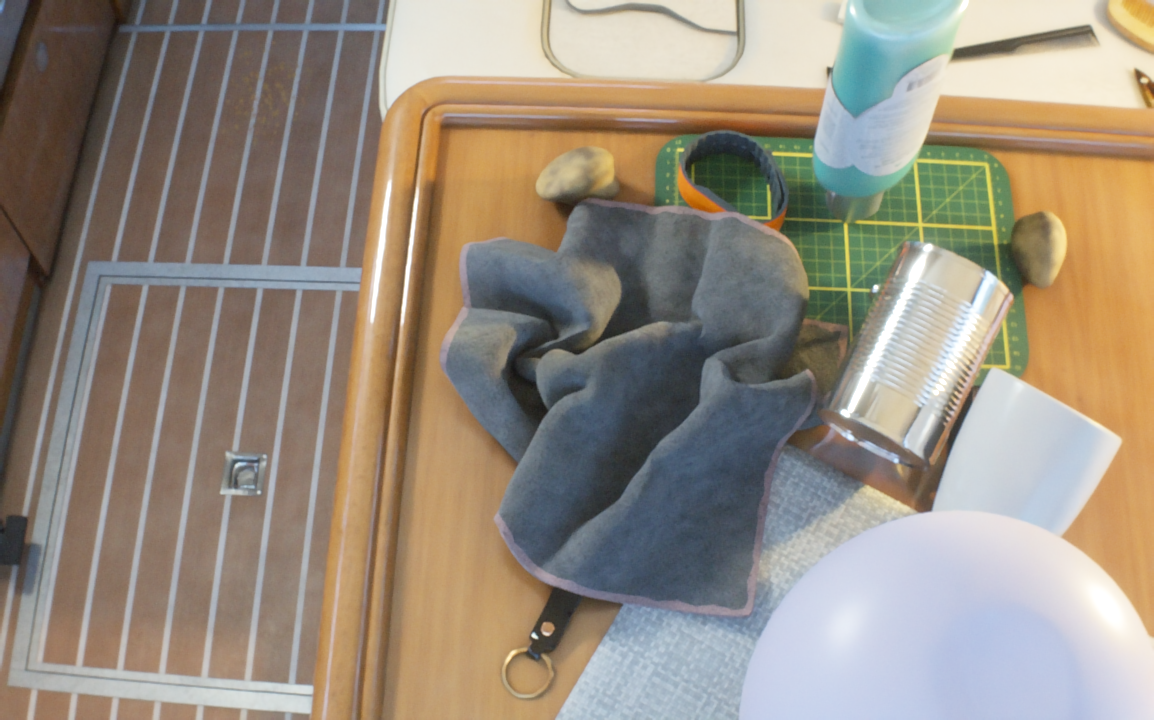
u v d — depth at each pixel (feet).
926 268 2.601
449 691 2.575
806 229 2.988
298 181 6.680
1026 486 2.404
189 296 6.416
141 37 7.089
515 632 2.624
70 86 6.504
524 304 2.877
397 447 2.752
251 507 5.966
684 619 2.626
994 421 2.448
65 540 5.897
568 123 3.102
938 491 2.554
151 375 6.241
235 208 6.618
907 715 1.675
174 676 5.635
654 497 2.629
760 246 2.851
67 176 6.543
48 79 6.226
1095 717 1.669
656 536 2.662
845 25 2.432
